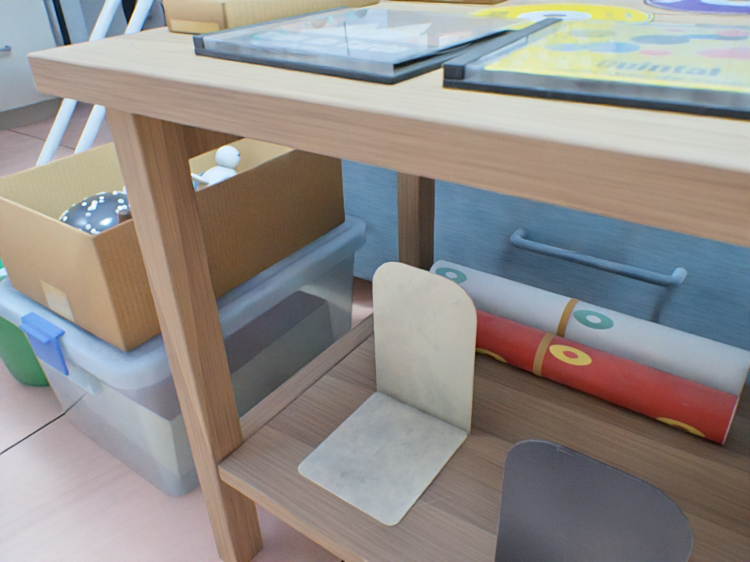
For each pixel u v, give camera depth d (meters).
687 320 0.676
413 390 0.562
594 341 0.603
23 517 0.669
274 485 0.503
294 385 0.609
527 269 0.772
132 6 1.972
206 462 0.530
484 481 0.497
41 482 0.710
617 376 0.544
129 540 0.638
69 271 0.569
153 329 0.589
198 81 0.295
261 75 0.297
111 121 0.390
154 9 1.910
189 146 0.419
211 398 0.498
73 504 0.681
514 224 0.755
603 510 0.328
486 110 0.229
